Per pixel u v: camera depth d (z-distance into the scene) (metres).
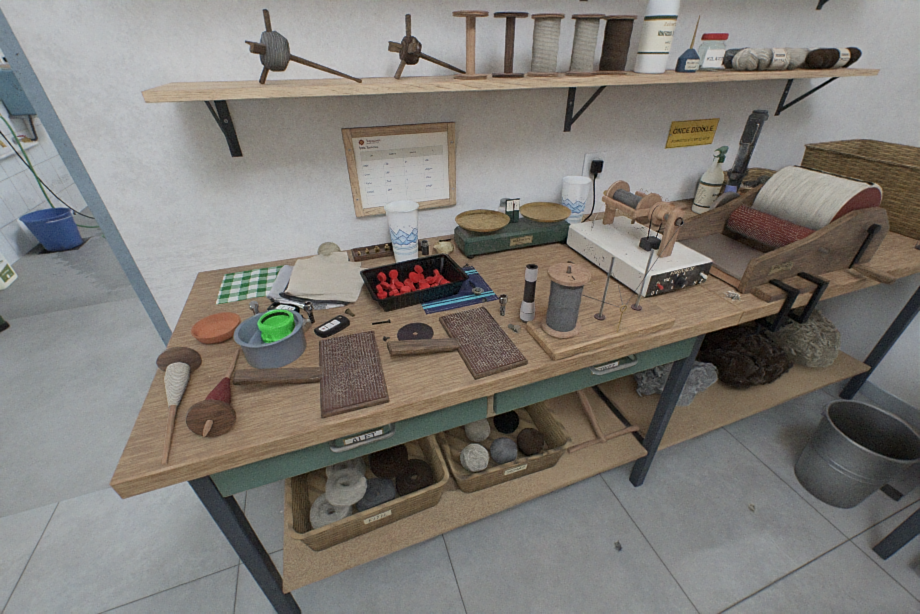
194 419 0.577
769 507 1.320
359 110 0.983
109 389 1.780
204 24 0.804
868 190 0.954
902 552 1.203
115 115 0.828
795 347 1.572
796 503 1.332
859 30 1.409
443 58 0.988
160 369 0.693
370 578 1.146
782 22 1.280
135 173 0.890
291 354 0.736
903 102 1.458
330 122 0.974
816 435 1.319
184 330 0.830
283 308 0.875
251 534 0.822
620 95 1.212
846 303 1.746
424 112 1.038
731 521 1.282
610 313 0.838
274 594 0.937
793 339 1.577
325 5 0.855
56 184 3.375
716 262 1.006
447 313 0.881
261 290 0.963
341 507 1.062
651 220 0.947
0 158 2.798
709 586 1.128
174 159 0.902
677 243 1.020
